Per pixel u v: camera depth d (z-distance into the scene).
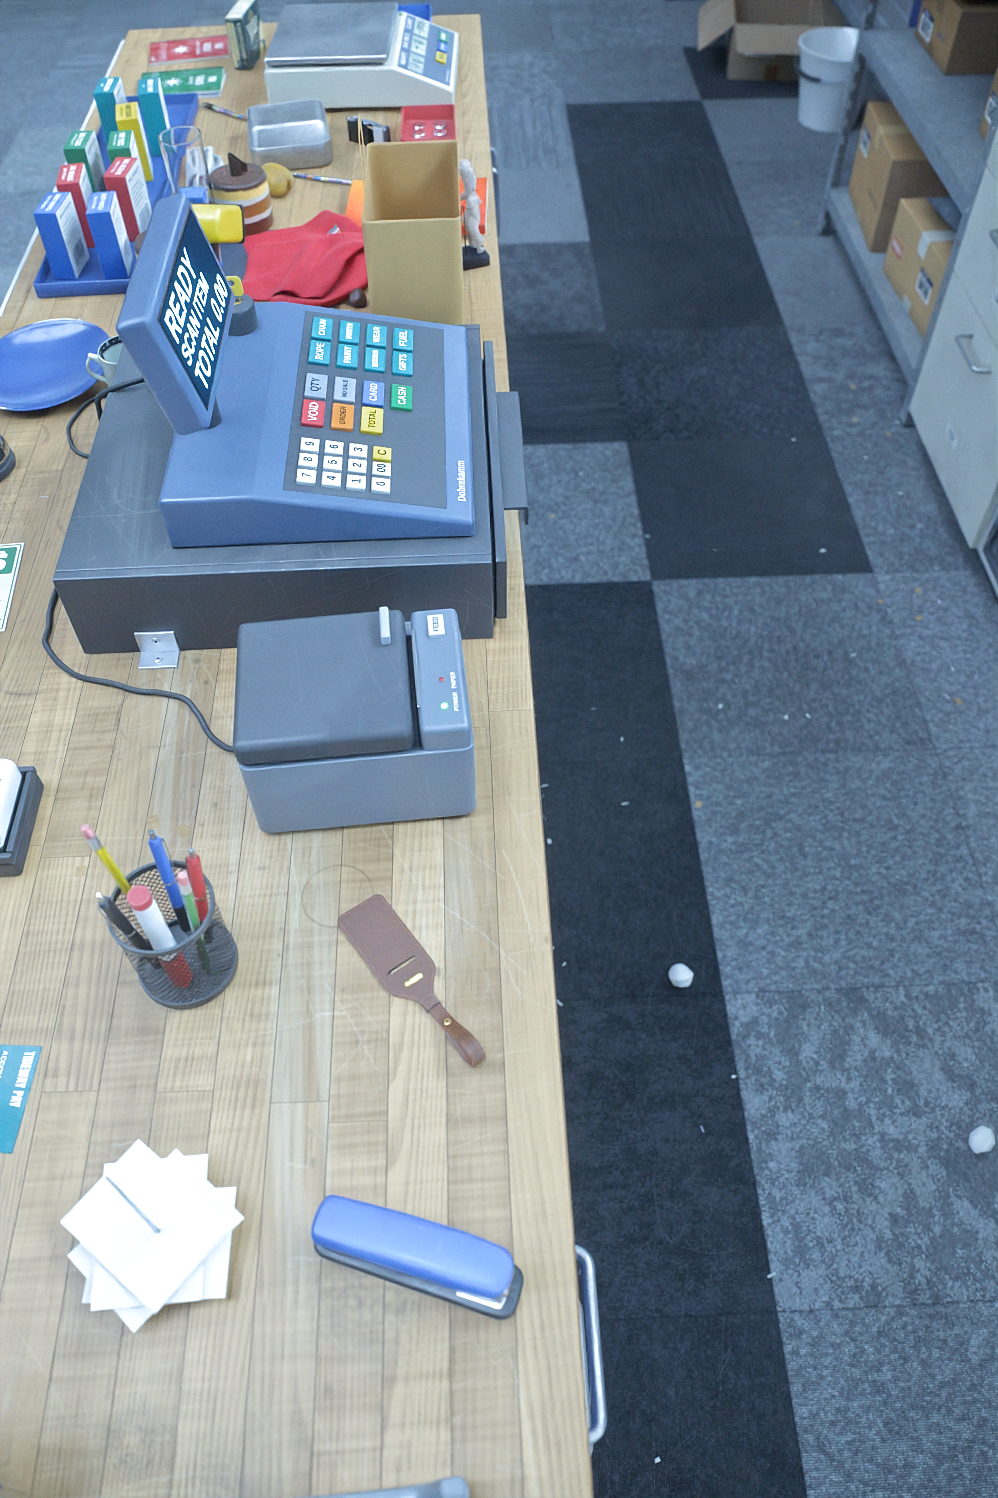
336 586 1.078
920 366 2.691
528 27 4.479
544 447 2.796
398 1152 0.828
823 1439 1.486
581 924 1.977
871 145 3.052
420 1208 0.803
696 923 1.973
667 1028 1.855
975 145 2.526
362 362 1.192
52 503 1.290
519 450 1.198
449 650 0.960
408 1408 0.725
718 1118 1.760
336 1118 0.845
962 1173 1.697
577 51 4.317
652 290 3.232
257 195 1.617
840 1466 1.466
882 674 2.316
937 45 2.788
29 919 0.955
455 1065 0.868
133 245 1.644
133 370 1.268
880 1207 1.670
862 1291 1.599
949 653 2.347
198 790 1.035
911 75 2.768
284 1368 0.741
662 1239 1.651
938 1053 1.815
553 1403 0.725
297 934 0.941
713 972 1.914
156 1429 0.719
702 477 2.712
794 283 3.242
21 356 1.471
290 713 0.916
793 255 3.339
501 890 0.963
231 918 0.952
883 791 2.136
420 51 1.920
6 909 0.962
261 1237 0.793
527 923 0.943
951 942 1.937
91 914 0.957
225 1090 0.860
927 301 2.765
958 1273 1.610
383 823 1.008
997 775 2.152
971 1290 1.595
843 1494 1.447
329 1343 0.750
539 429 2.841
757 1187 1.694
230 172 1.613
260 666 0.949
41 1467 0.707
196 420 0.976
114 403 1.230
